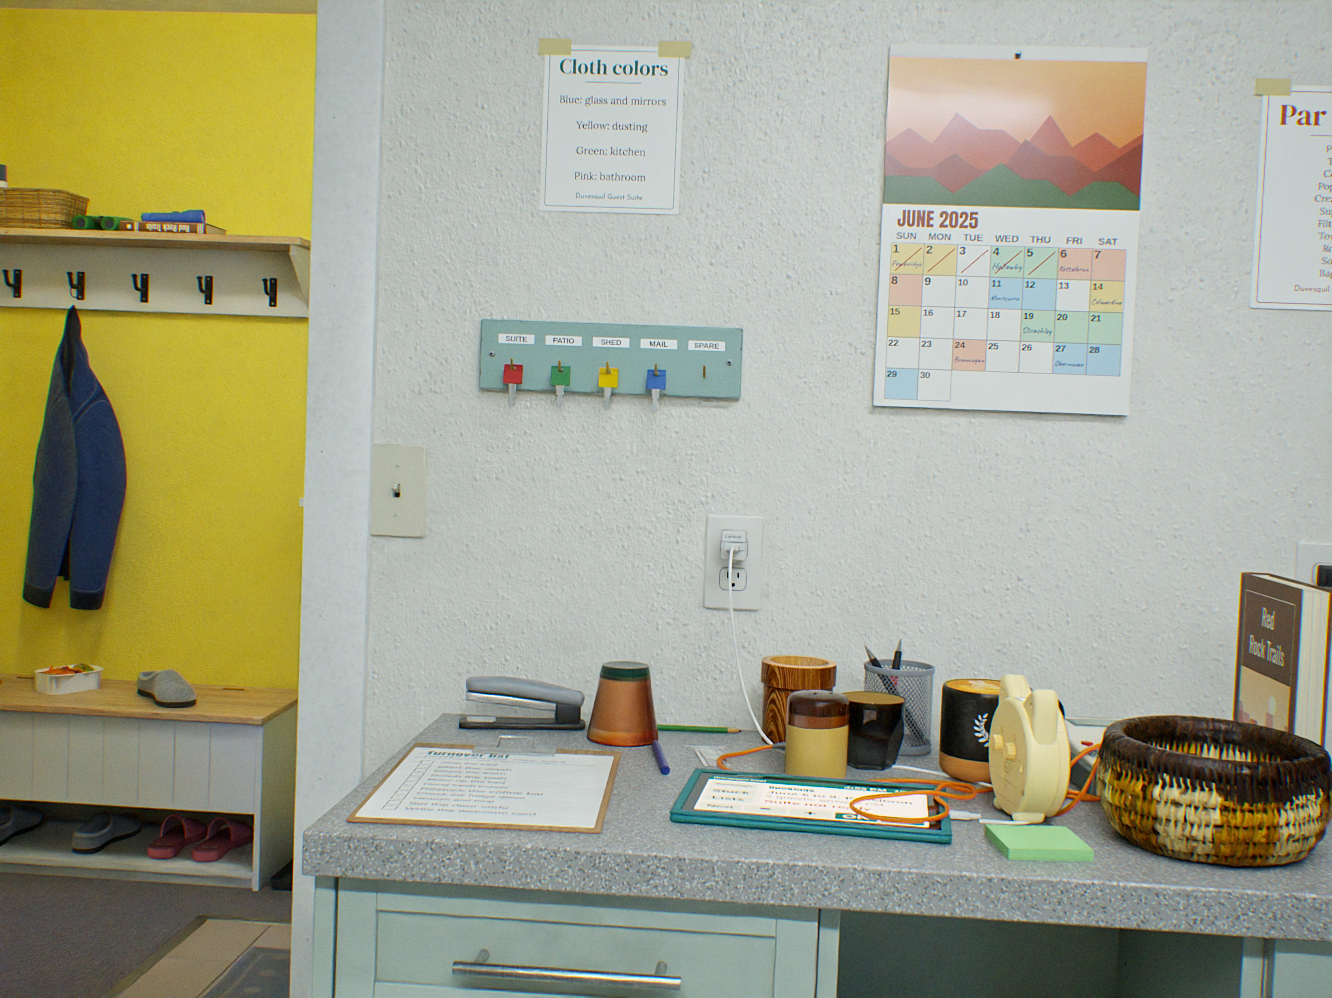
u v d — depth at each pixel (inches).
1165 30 69.74
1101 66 69.74
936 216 70.59
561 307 72.60
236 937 140.78
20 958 133.49
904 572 71.86
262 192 166.43
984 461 71.31
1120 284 70.02
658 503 72.66
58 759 155.33
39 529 164.78
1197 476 70.55
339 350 72.90
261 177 166.37
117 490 166.09
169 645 169.69
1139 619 71.07
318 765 73.94
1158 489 70.72
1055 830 54.47
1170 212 70.09
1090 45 70.04
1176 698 71.10
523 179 72.46
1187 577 70.80
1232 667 70.82
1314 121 69.32
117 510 166.12
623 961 53.25
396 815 53.73
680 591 72.77
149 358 168.34
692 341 71.50
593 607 73.15
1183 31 69.67
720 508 72.43
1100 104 69.81
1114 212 69.93
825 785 59.89
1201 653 70.91
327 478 73.24
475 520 73.42
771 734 68.51
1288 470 70.20
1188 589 70.82
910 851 52.45
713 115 71.59
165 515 169.03
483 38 72.30
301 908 74.34
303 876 74.26
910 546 71.78
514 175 72.49
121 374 168.69
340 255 72.68
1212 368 70.27
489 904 53.23
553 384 71.50
